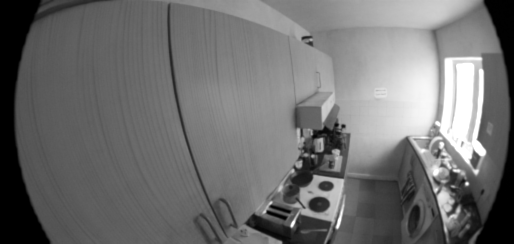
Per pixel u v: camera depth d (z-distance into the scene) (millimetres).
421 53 1264
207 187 344
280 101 657
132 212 178
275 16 1258
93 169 130
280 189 1350
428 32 1064
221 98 384
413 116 1576
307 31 2110
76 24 77
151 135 235
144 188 211
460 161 565
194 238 289
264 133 558
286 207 902
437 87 1206
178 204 271
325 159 1669
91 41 116
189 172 304
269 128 587
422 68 1319
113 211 144
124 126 190
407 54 1423
